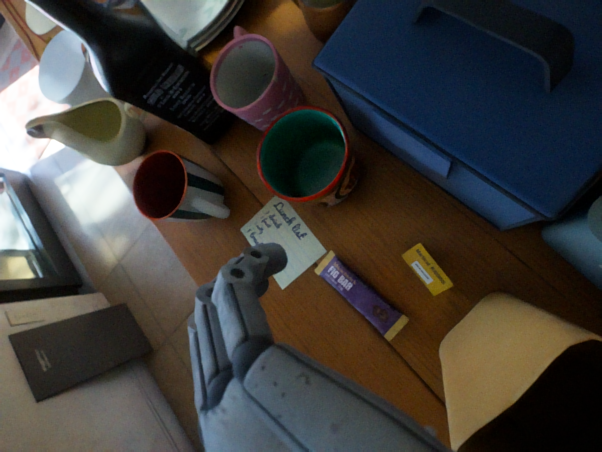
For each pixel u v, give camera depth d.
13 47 2.079
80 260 1.654
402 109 0.224
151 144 0.509
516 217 0.243
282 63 0.336
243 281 0.103
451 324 0.327
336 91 0.302
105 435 1.110
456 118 0.210
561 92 0.190
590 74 0.185
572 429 0.284
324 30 0.345
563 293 0.295
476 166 0.204
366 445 0.064
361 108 0.284
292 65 0.425
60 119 0.436
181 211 0.371
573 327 0.152
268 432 0.074
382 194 0.366
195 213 0.395
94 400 1.172
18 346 1.124
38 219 1.726
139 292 1.481
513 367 0.161
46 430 1.005
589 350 0.216
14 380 1.046
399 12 0.231
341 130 0.293
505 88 0.201
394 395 0.341
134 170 0.518
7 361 1.073
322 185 0.377
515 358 0.166
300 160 0.389
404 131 0.224
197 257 0.455
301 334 0.387
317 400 0.070
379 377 0.349
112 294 1.545
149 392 1.337
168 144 0.495
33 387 1.063
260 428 0.075
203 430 0.088
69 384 1.130
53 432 1.014
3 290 1.308
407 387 0.337
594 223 0.189
